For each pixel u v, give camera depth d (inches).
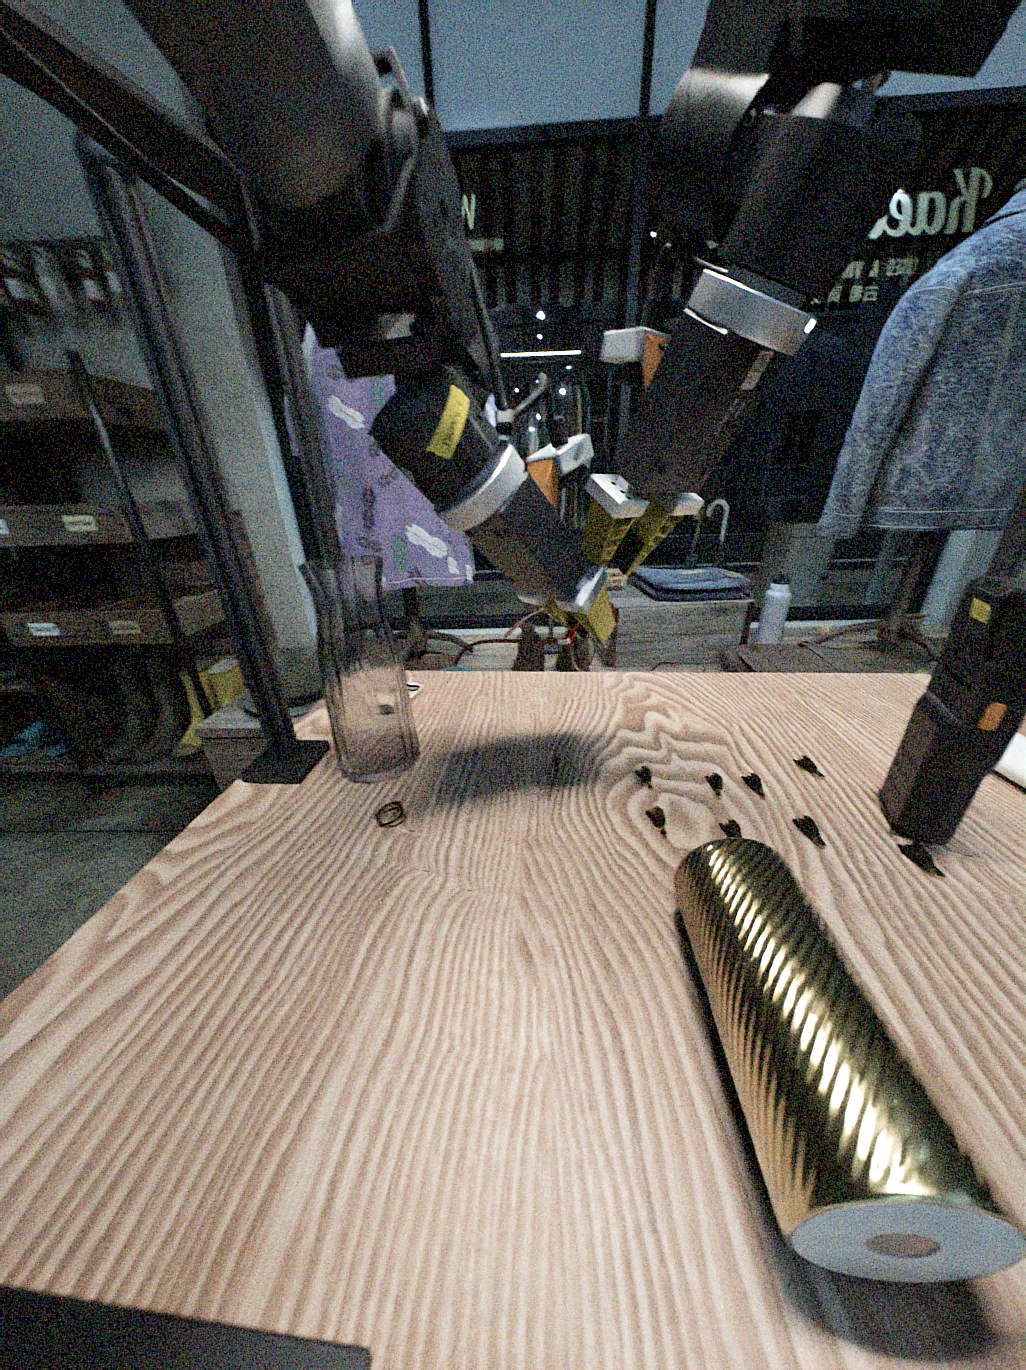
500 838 12.75
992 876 10.95
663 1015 8.37
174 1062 7.96
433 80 45.01
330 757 17.00
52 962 9.78
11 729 66.08
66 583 59.61
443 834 12.98
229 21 4.12
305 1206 6.29
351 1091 7.48
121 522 43.89
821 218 6.78
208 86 4.63
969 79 43.72
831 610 65.79
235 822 13.79
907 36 5.70
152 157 10.37
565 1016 8.41
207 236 47.18
